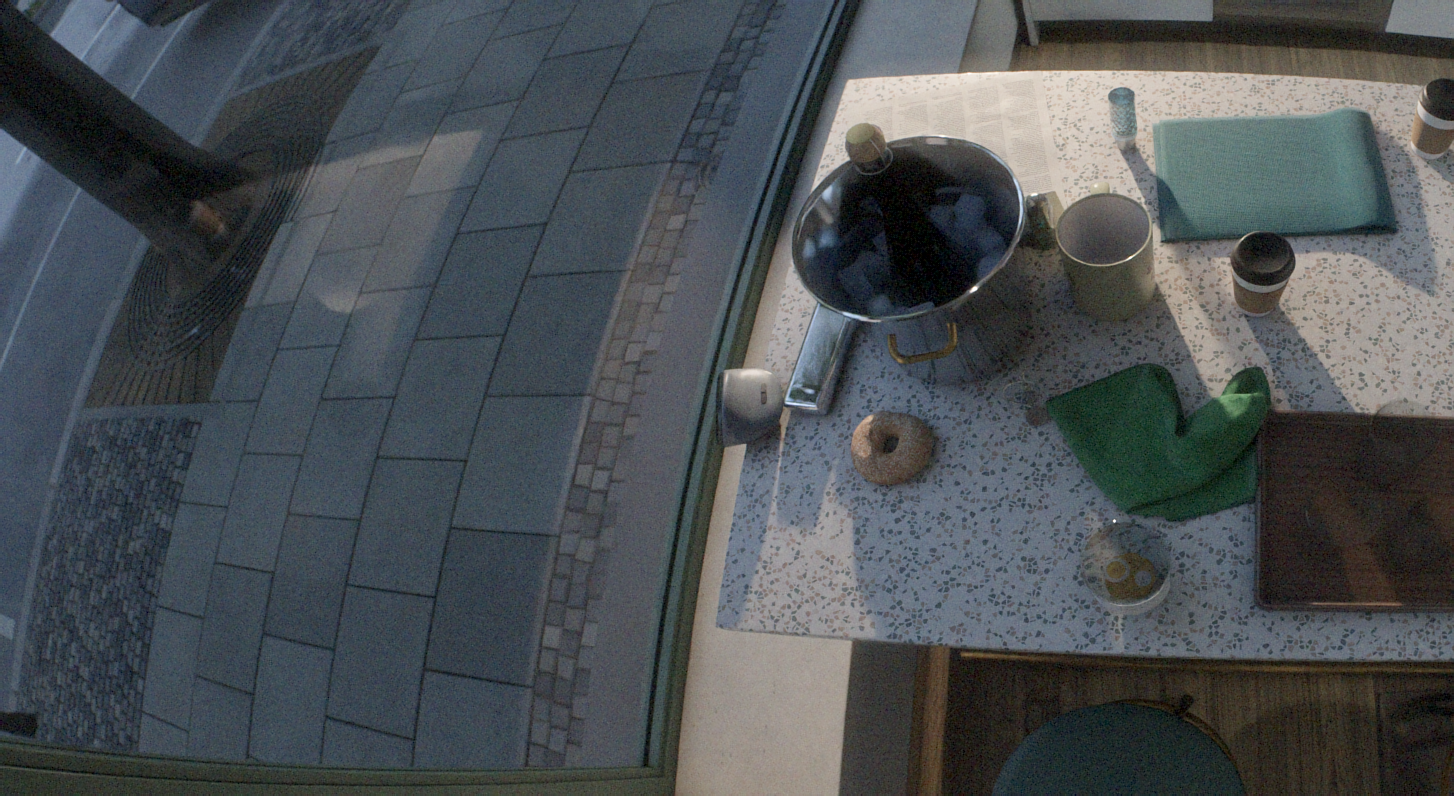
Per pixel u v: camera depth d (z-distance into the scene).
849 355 0.917
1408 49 2.261
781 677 1.236
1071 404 0.889
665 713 1.176
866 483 0.869
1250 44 2.254
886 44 1.656
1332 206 0.971
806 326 0.929
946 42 1.654
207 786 0.406
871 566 0.841
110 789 0.308
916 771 1.618
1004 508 0.862
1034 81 1.047
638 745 1.152
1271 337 0.926
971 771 1.636
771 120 1.608
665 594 1.234
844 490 0.867
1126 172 0.997
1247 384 0.887
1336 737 1.666
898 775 1.515
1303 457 0.875
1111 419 0.891
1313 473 0.869
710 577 1.284
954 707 1.677
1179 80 1.048
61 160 1.307
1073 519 0.859
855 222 0.808
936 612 0.827
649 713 1.173
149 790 0.345
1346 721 1.676
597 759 1.191
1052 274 0.950
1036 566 0.843
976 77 1.051
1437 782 1.636
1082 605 0.832
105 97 1.387
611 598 1.278
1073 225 0.868
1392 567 0.839
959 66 1.632
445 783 0.709
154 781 0.352
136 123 1.562
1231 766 1.032
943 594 0.833
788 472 0.872
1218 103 1.035
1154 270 0.903
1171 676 1.704
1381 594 0.830
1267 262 0.836
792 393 0.875
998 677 1.698
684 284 1.471
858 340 0.923
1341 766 1.647
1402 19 2.099
